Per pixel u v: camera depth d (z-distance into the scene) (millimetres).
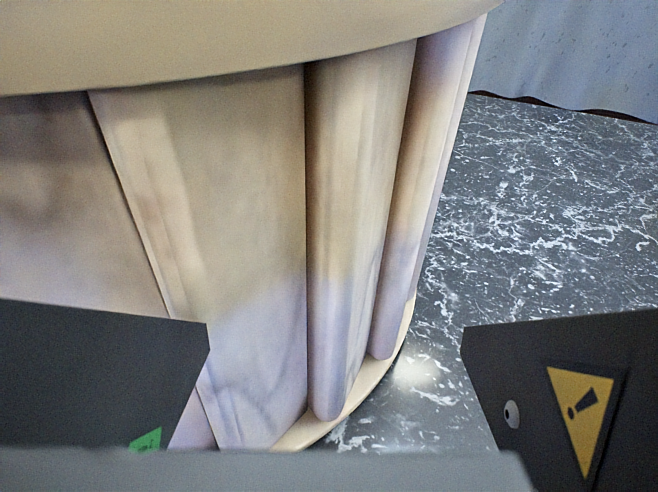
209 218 116
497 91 689
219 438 198
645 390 55
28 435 56
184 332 112
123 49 72
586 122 626
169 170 99
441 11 108
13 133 92
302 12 83
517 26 623
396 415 275
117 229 119
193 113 96
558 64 639
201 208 112
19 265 111
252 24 79
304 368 220
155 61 76
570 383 71
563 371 74
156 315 147
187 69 79
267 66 86
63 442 63
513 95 680
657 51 595
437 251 396
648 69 612
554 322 77
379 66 116
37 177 100
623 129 614
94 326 70
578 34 602
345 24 90
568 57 624
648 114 635
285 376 206
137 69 75
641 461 55
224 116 103
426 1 102
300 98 121
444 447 261
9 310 52
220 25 77
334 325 186
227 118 104
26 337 55
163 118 91
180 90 91
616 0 556
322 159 132
